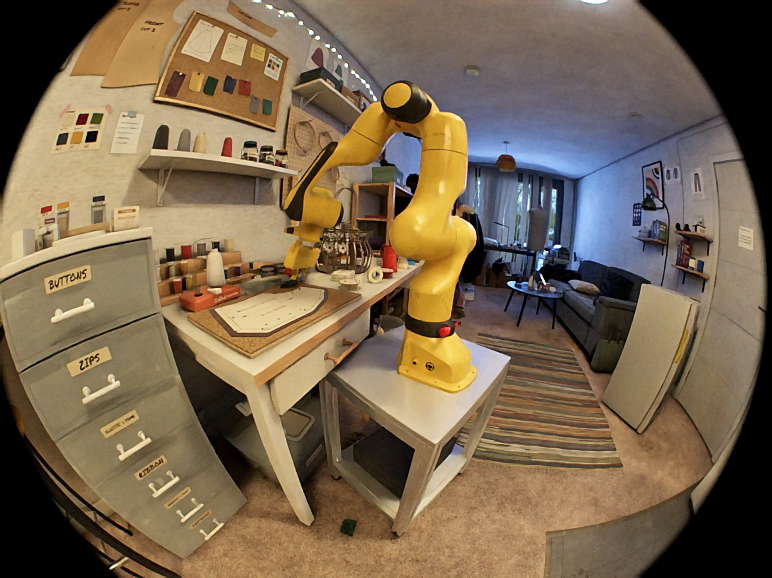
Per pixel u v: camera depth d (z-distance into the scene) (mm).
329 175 1453
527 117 1919
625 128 1146
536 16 499
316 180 596
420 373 566
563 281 2964
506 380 1470
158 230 576
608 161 2093
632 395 812
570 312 2152
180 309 503
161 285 526
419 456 396
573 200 3726
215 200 781
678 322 555
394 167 1694
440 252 502
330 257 942
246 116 770
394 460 661
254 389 358
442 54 1217
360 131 530
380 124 517
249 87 712
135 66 213
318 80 888
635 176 1567
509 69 1190
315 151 1265
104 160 298
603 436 785
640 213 1597
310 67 1004
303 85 922
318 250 862
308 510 535
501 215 4357
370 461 662
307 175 587
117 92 216
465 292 3277
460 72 1429
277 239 1175
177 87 421
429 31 958
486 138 2882
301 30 797
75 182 218
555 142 2295
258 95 777
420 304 550
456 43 1042
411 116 432
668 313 637
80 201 259
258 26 561
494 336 2164
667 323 639
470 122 2459
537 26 585
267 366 340
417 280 564
